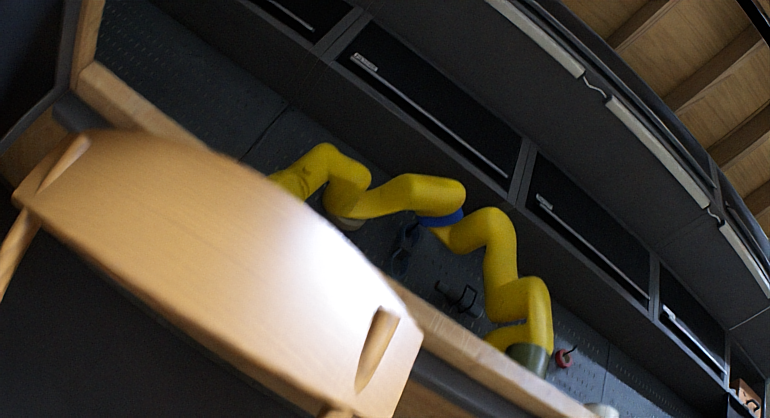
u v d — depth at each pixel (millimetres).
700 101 2112
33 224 404
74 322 949
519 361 819
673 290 1732
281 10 1366
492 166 1441
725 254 1647
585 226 1597
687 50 1981
